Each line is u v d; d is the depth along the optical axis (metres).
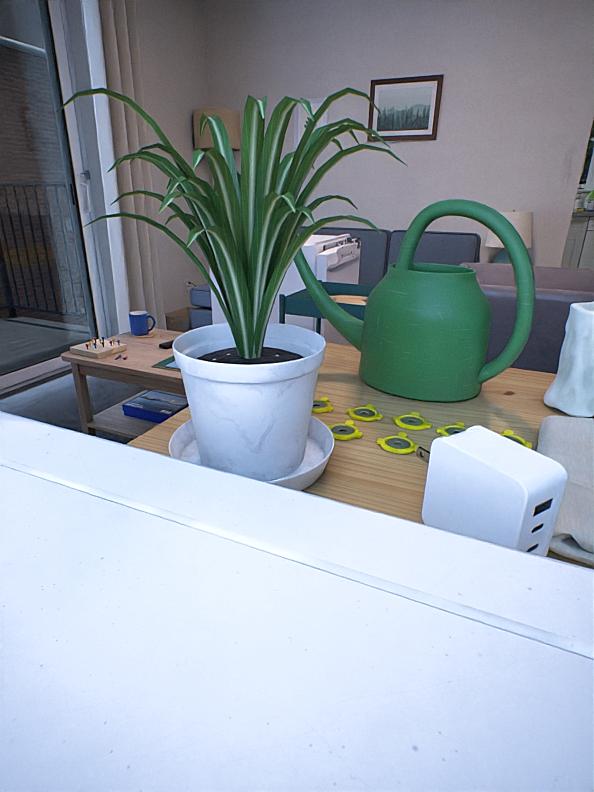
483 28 2.802
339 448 0.436
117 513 0.180
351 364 0.655
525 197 3.009
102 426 1.985
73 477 0.203
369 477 0.392
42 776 0.099
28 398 2.545
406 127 3.133
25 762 0.101
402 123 3.134
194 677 0.120
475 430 0.318
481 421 0.493
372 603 0.142
